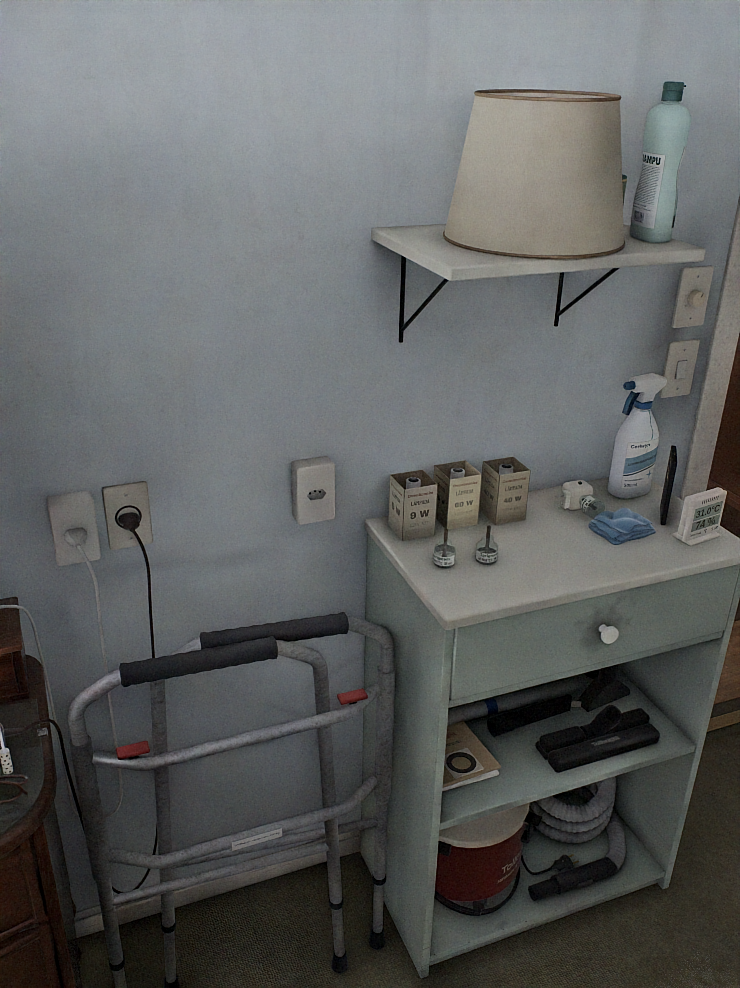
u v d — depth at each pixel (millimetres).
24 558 1514
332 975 1854
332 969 1866
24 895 1283
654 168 1381
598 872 1986
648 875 2022
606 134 1276
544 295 1673
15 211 1282
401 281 1546
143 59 1260
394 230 1470
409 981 1846
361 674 1910
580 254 1306
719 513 1674
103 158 1295
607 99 1258
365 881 2061
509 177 1281
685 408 1928
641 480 1806
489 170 1298
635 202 1431
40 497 1478
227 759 1873
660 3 1510
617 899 2032
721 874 2099
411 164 1470
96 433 1467
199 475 1568
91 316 1384
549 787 1750
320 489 1641
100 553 1524
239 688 1804
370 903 2009
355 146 1423
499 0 1408
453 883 1865
